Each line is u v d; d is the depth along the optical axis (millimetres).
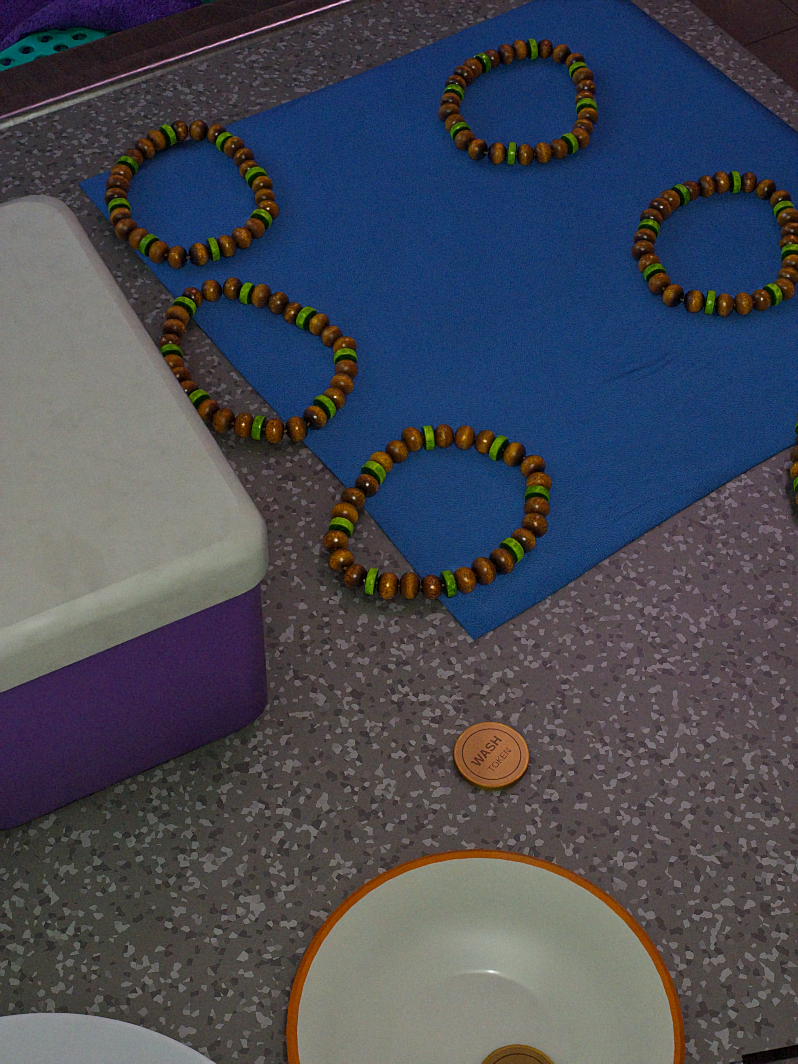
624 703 560
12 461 488
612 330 668
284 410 637
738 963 503
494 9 803
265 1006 491
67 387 507
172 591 467
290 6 795
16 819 517
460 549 597
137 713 508
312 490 614
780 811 535
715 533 606
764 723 556
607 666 569
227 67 770
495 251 695
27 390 505
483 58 763
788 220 701
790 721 557
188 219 703
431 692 561
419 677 564
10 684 461
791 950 506
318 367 651
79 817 529
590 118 741
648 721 555
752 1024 491
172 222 702
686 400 645
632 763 545
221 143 724
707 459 626
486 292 680
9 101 745
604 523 606
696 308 669
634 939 476
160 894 513
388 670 566
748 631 579
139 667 490
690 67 777
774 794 539
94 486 483
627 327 669
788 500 616
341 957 477
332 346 654
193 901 512
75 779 517
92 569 464
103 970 497
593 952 484
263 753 545
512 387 647
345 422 634
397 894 487
